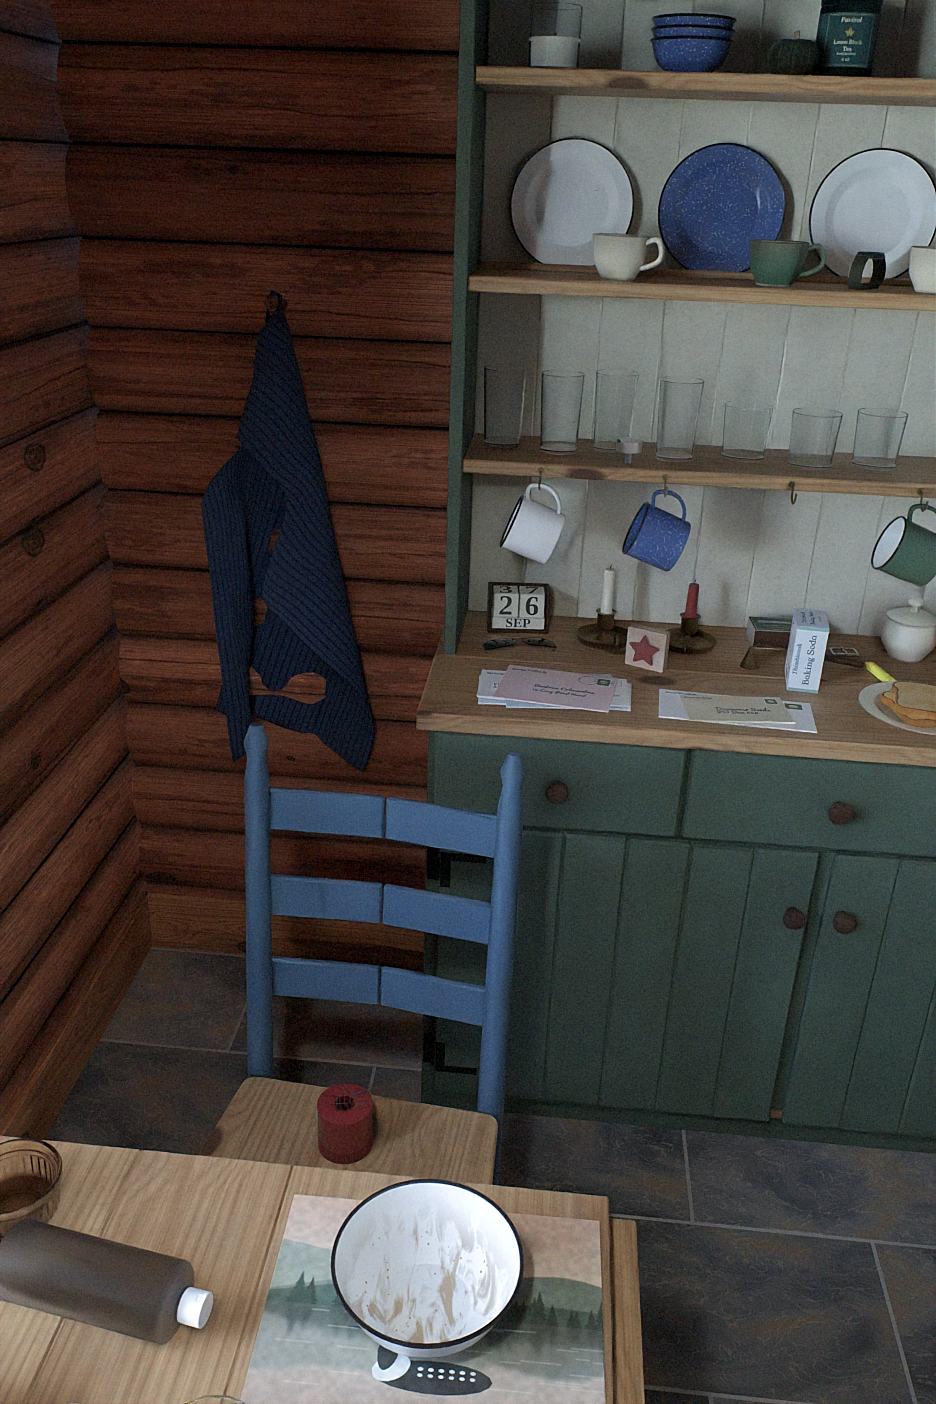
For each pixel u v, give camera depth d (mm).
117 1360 926
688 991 1940
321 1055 2302
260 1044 1611
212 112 1882
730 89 1579
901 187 1793
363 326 2015
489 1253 997
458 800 1825
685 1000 1948
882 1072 1973
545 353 1955
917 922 1839
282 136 1899
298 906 1557
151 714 2386
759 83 1572
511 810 1427
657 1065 2014
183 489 2179
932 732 1705
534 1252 1026
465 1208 1017
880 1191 2037
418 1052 2319
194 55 1864
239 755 2143
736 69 1751
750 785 1764
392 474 2110
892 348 1899
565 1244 1035
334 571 2087
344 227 1939
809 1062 1979
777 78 1567
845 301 1678
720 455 1920
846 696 1860
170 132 1913
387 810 1496
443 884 1893
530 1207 1077
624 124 1797
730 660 1984
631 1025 1982
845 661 1959
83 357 2069
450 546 1883
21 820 1981
